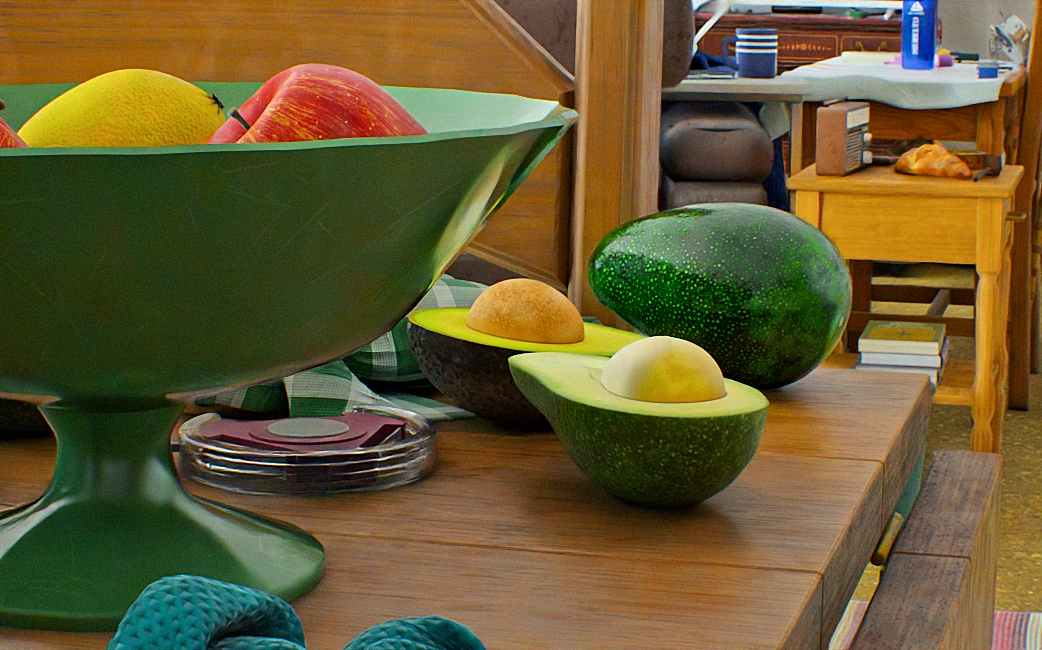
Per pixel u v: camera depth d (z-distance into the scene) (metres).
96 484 0.629
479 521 0.714
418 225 0.568
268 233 0.534
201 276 0.538
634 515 0.723
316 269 0.554
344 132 0.618
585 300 1.028
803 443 0.831
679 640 0.590
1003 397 4.089
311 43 1.062
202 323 0.551
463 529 0.704
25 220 0.514
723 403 0.716
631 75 1.018
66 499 0.631
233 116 0.642
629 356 0.730
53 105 0.677
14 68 1.106
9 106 0.742
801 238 0.911
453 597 0.628
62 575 0.605
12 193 0.507
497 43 1.037
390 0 1.050
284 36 1.065
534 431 0.849
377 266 0.571
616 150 1.020
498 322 0.841
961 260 3.722
